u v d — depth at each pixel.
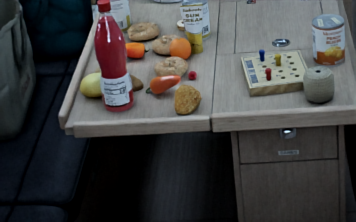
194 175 3.140
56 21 3.015
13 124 2.579
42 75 2.990
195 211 2.941
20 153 2.502
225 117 2.070
